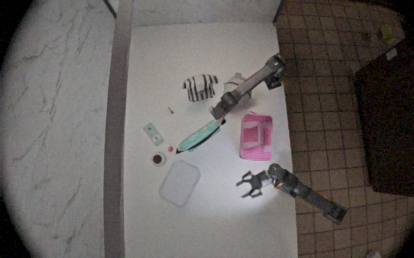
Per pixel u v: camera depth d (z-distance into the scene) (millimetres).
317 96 2022
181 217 1144
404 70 1345
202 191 1171
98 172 1021
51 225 649
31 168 589
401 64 1368
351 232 1781
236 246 1116
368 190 1852
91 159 964
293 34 2150
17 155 532
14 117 525
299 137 1946
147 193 1167
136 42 1342
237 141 1224
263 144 1125
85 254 828
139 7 1179
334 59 2101
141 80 1292
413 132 1303
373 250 1706
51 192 674
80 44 879
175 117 1249
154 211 1149
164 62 1315
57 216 690
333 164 1900
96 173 1001
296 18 2190
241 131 1169
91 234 901
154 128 1235
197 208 1154
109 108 381
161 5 1179
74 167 826
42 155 645
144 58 1320
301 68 2076
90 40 962
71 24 800
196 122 1244
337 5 2239
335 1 2250
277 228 1134
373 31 2182
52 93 705
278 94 1278
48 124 683
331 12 2216
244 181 979
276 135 1231
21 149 551
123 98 385
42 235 593
